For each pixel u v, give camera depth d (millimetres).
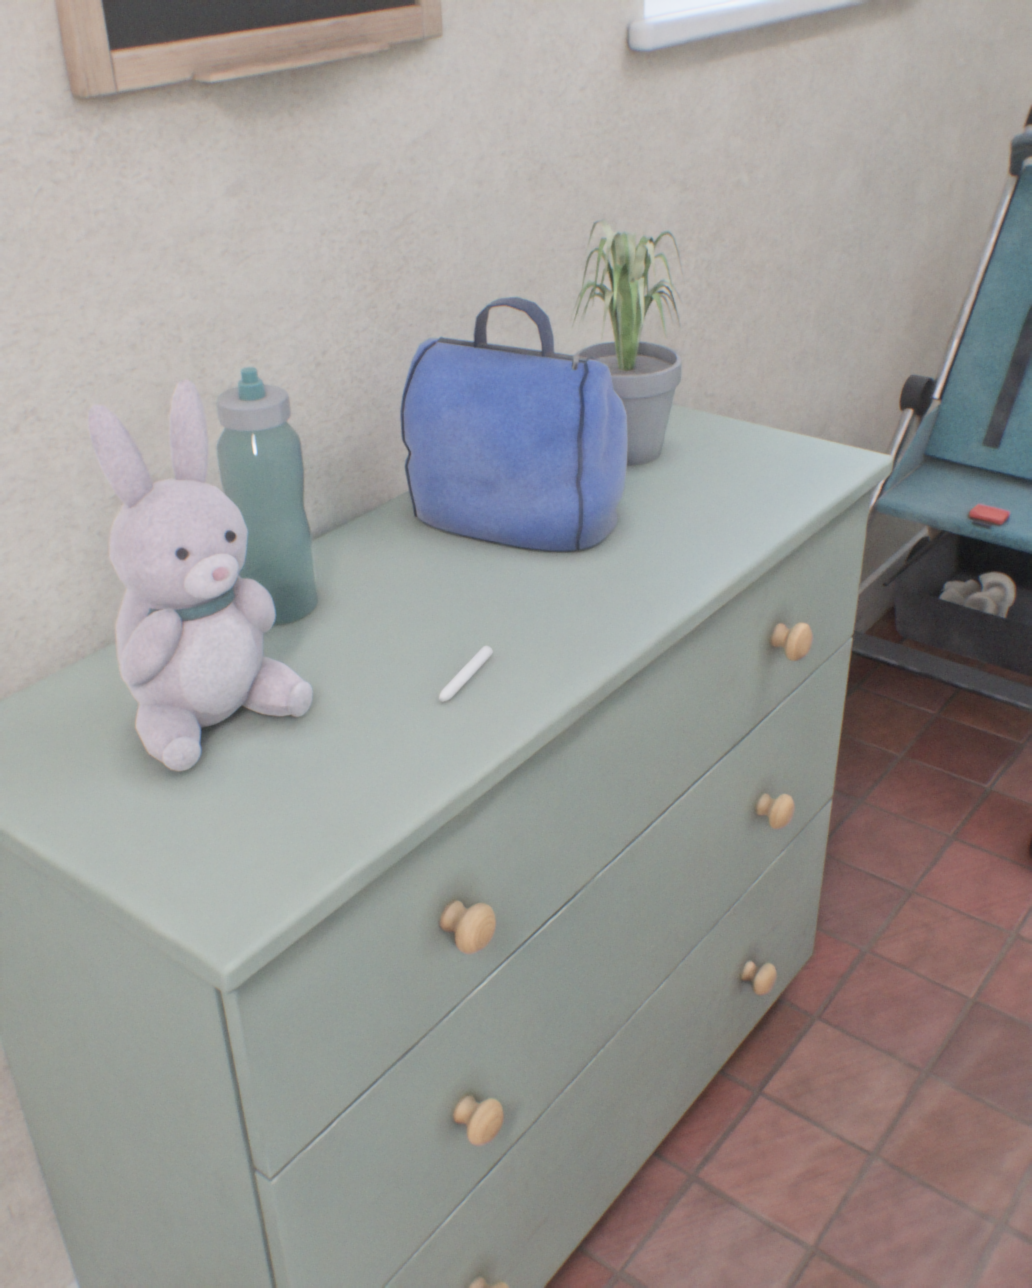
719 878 1424
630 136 1538
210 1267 1069
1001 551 2449
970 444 2161
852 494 1353
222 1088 900
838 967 1876
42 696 1056
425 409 1233
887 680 2511
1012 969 1864
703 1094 1693
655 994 1379
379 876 914
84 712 1035
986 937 1919
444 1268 1180
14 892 992
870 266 2180
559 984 1191
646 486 1368
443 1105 1087
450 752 974
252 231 1141
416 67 1235
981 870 2043
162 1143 1018
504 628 1127
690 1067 1531
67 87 966
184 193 1074
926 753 2307
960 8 2154
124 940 899
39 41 939
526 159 1402
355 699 1039
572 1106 1296
